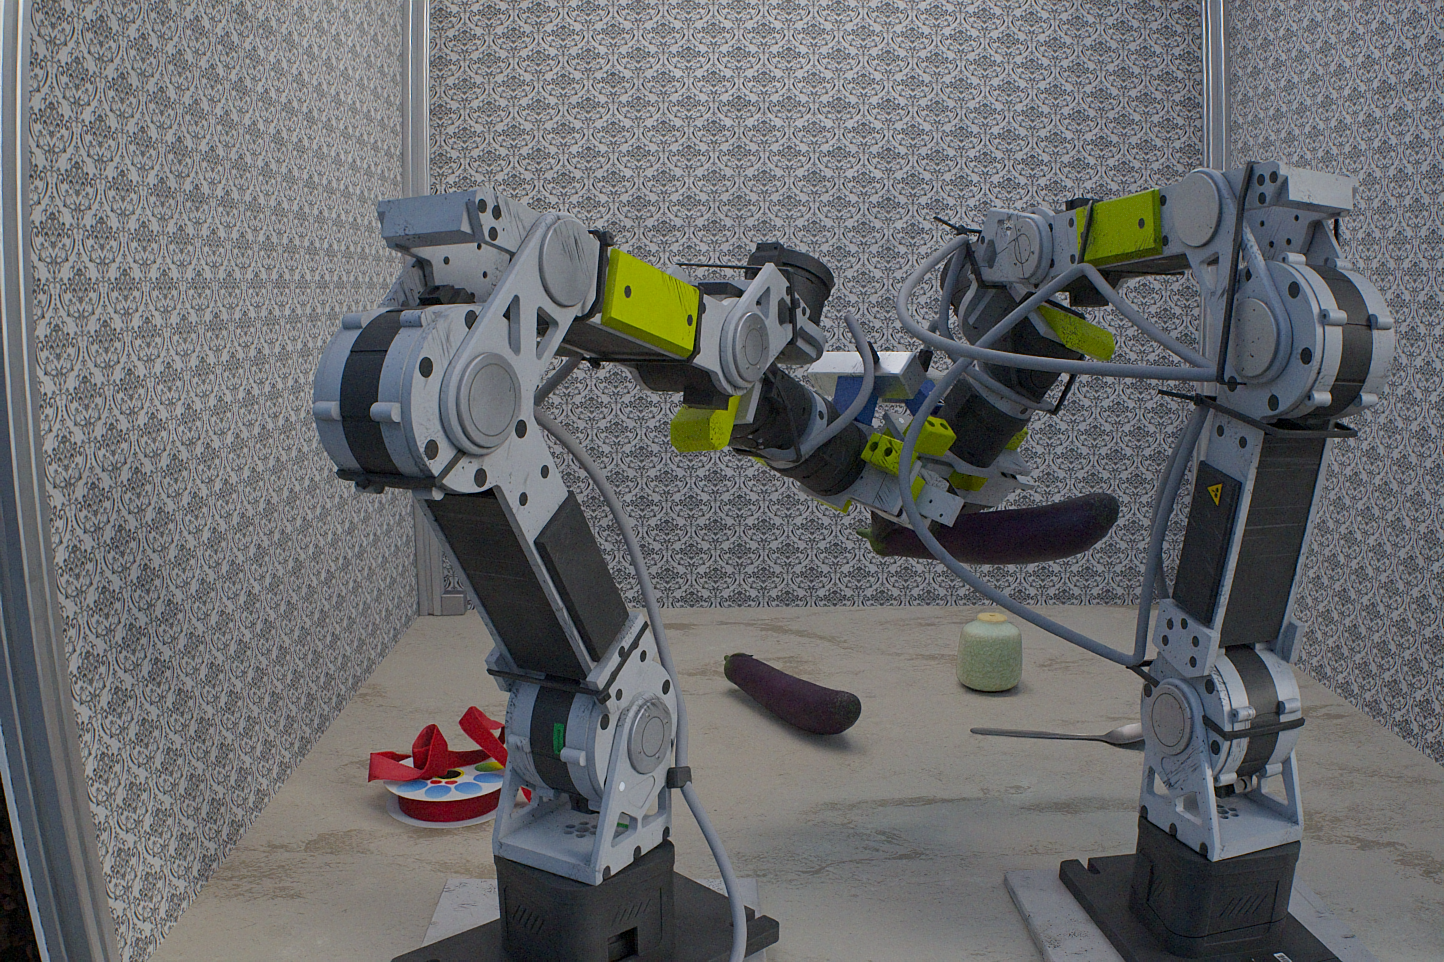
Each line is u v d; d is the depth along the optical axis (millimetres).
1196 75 1419
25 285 520
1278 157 1288
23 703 558
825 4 1395
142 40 676
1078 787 999
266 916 783
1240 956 684
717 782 1022
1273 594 668
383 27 1275
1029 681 1281
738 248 1473
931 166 1450
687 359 675
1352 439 1173
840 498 865
